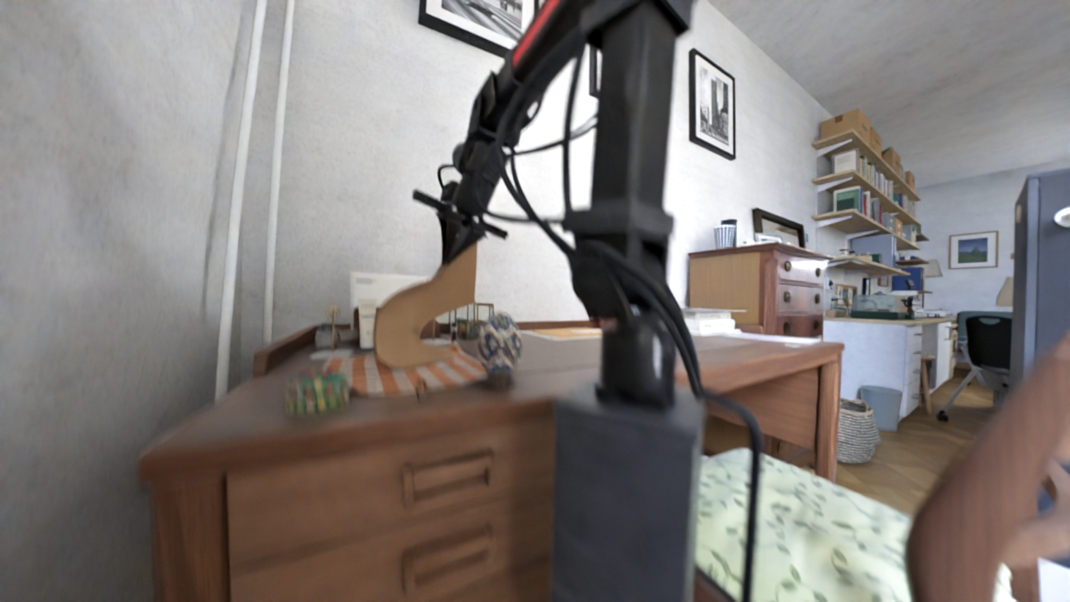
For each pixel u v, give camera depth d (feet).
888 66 6.735
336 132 2.678
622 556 0.656
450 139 3.191
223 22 1.903
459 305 2.203
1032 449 0.662
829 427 2.740
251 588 0.716
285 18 2.388
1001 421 0.704
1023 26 5.522
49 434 0.936
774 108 6.821
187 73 1.584
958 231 12.566
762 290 3.957
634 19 0.718
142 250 1.331
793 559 1.289
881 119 8.733
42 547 0.906
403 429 0.872
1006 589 1.171
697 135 5.180
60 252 0.967
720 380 1.723
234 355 2.264
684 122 5.134
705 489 1.834
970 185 12.278
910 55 6.387
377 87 2.832
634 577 0.640
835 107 8.322
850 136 7.260
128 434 1.258
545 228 0.867
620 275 0.698
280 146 2.383
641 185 0.745
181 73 1.535
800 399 3.002
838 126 7.700
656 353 0.706
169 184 1.494
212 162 1.882
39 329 0.907
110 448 1.167
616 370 0.741
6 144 0.806
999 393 7.479
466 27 3.158
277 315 2.495
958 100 7.704
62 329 0.979
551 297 3.844
